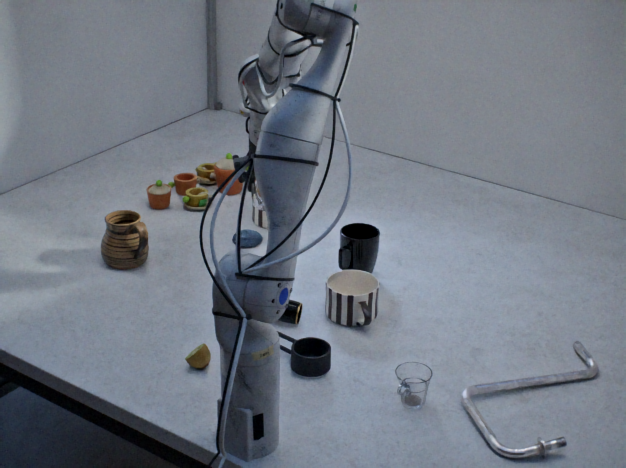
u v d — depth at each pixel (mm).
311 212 2518
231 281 1576
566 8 2419
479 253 2350
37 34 2531
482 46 2575
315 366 1895
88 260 2283
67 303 2121
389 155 2841
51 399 1948
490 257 2334
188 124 3014
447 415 1816
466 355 1983
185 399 1841
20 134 2573
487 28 2551
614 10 2356
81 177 2671
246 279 1566
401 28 2688
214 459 1683
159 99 2952
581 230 2463
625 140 2450
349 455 1714
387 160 2810
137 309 2106
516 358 1977
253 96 1864
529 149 2601
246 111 2020
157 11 2849
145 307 2114
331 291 2050
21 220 2448
